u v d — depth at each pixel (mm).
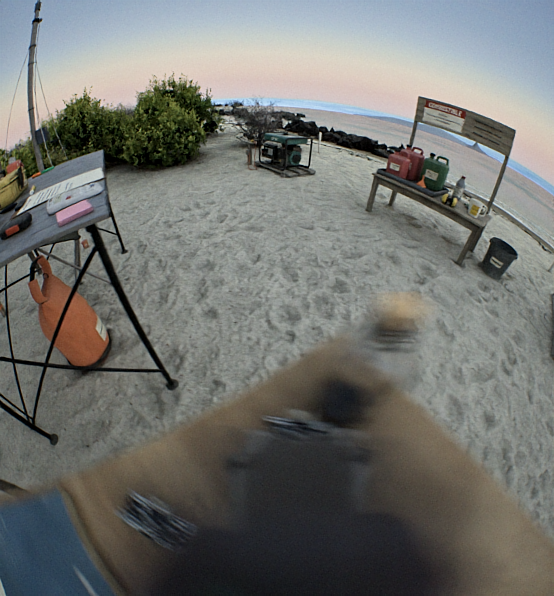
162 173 3088
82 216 372
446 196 1544
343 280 1437
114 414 772
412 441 135
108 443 684
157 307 1202
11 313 1055
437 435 136
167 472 116
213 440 135
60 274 1366
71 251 1581
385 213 2285
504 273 1683
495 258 1507
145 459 120
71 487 92
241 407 153
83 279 1337
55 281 728
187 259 1521
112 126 3443
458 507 94
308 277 1439
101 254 455
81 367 563
